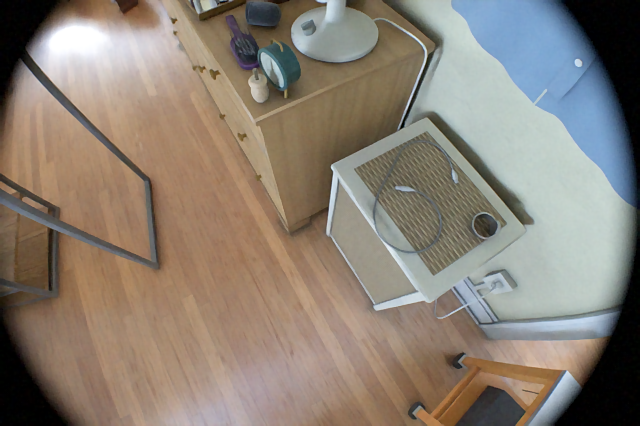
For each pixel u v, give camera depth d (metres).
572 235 0.599
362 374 1.094
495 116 0.653
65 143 1.578
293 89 0.599
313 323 1.175
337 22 0.612
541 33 0.355
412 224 0.684
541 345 1.103
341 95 0.666
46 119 1.667
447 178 0.732
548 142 0.558
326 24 0.616
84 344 1.140
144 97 1.694
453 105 0.758
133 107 1.665
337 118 0.739
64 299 1.217
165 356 1.127
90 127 1.012
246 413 1.043
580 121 0.365
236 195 1.413
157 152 1.526
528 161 0.628
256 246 1.309
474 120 0.718
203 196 1.415
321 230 1.333
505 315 0.982
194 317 1.190
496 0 0.389
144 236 1.337
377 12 0.706
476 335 1.136
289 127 0.667
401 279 0.745
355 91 0.680
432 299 0.617
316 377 1.094
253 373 1.102
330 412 1.042
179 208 1.391
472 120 0.724
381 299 1.037
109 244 0.944
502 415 0.751
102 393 1.060
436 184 0.725
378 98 0.758
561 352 1.084
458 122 0.773
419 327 1.158
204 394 1.070
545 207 0.640
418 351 1.121
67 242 1.330
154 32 1.960
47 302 1.210
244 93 0.598
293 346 1.141
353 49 0.614
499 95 0.614
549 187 0.606
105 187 1.448
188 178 1.457
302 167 0.863
